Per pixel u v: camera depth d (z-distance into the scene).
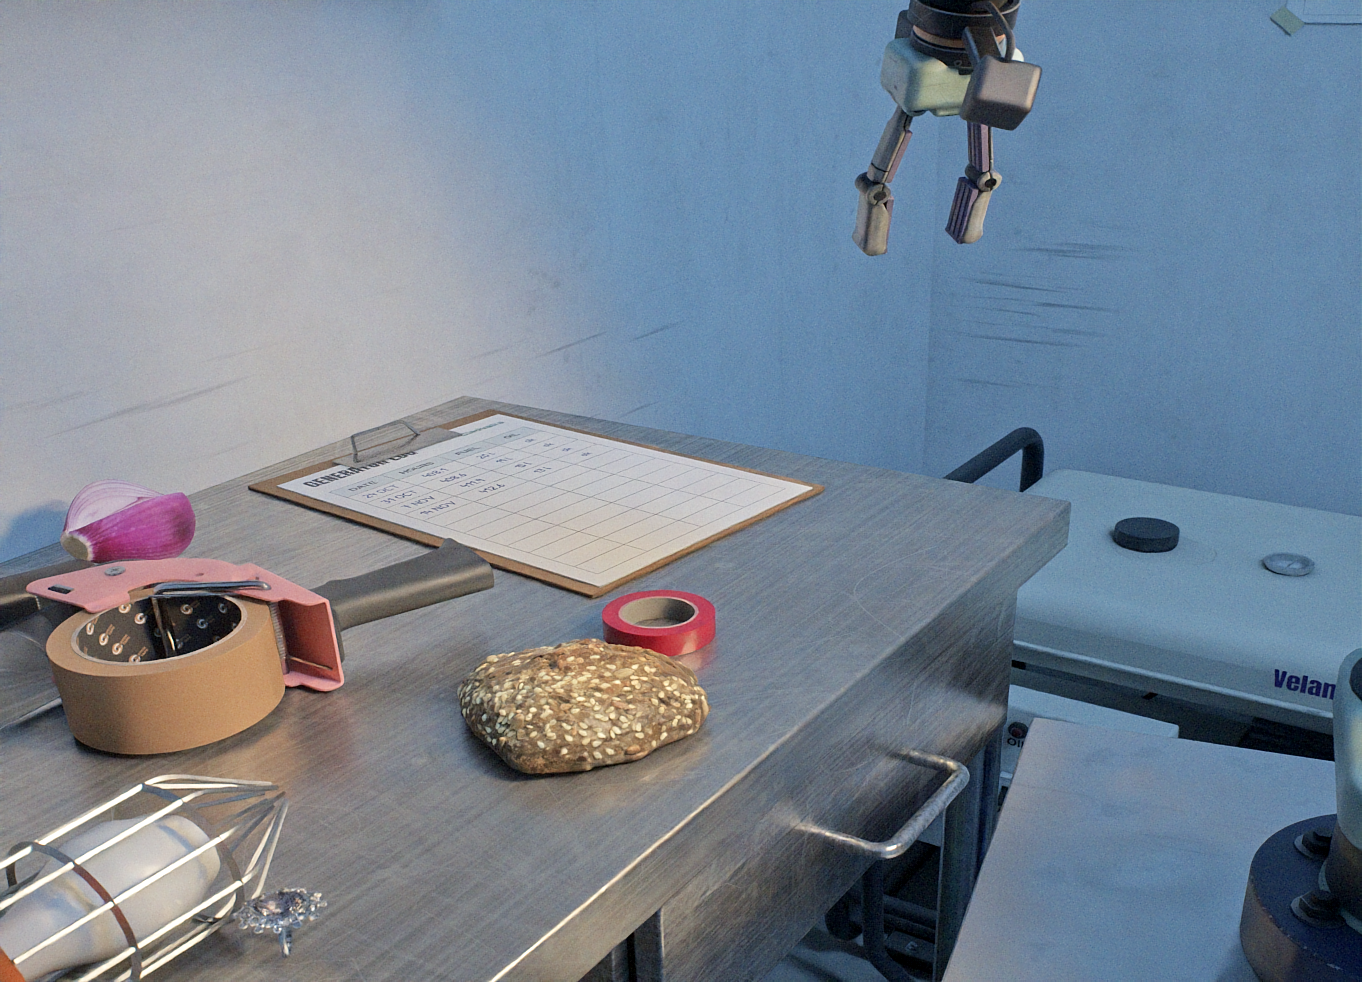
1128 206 1.810
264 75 1.001
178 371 1.000
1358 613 1.371
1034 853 0.857
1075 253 1.869
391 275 1.146
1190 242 1.787
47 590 0.740
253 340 1.048
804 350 1.737
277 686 0.721
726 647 0.783
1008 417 2.012
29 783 0.669
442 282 1.195
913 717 0.843
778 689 0.738
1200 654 1.351
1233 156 1.721
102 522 0.853
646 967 0.660
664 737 0.676
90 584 0.745
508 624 0.816
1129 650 1.389
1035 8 1.773
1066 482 1.716
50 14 0.865
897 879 1.787
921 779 0.879
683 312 1.502
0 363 0.891
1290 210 1.712
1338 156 1.661
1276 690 1.325
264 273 1.042
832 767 0.762
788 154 1.601
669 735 0.679
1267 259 1.747
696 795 0.648
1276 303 1.762
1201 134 1.730
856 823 0.808
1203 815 0.891
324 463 1.072
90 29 0.888
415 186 1.145
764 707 0.721
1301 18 1.623
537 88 1.236
